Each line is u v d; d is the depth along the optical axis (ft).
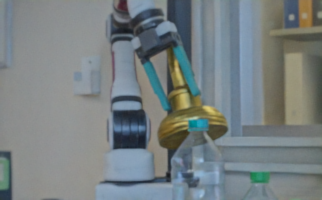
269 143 5.326
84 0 6.486
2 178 7.115
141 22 4.634
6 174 7.080
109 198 4.845
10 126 7.094
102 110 6.363
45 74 6.788
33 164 6.899
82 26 6.501
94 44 6.415
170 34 4.607
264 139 5.350
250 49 5.721
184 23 5.056
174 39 4.610
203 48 5.685
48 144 6.771
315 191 5.182
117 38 5.457
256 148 5.418
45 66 6.788
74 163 6.573
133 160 4.911
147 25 4.618
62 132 6.659
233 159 5.536
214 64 5.627
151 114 6.044
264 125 5.499
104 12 6.343
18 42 7.017
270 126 5.468
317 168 5.091
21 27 6.991
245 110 5.662
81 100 6.512
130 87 5.154
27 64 6.938
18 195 7.037
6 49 7.035
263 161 5.384
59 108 6.679
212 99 5.641
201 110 4.523
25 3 6.958
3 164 7.110
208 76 5.661
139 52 4.683
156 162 6.019
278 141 5.282
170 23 4.668
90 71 6.286
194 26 5.692
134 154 4.937
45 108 6.791
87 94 6.351
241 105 5.620
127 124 4.897
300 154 5.205
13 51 7.062
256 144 5.390
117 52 5.382
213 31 5.629
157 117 6.007
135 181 4.893
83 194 6.512
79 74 6.457
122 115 4.925
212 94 5.641
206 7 5.664
